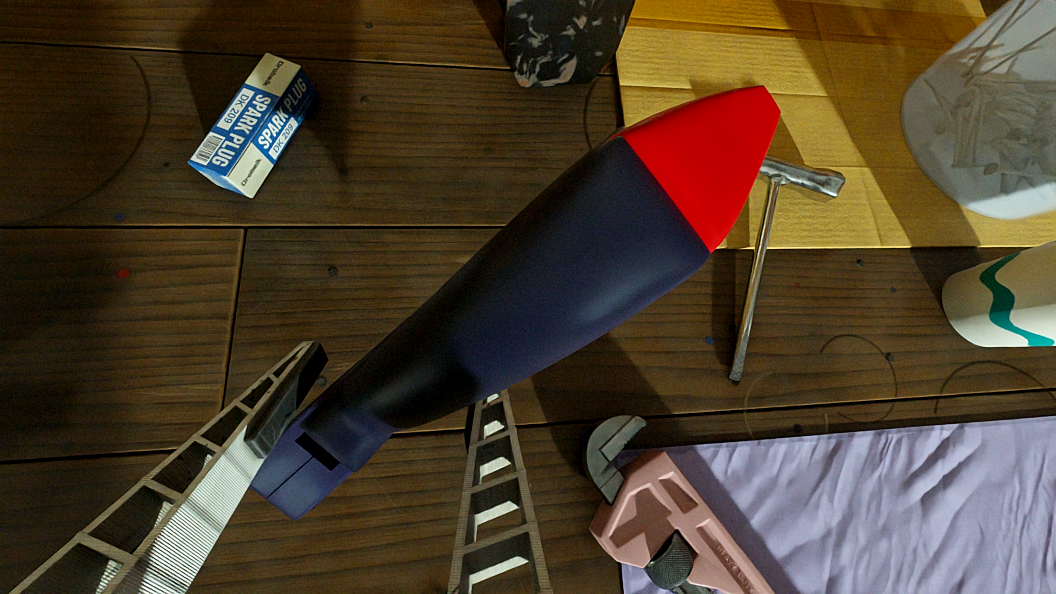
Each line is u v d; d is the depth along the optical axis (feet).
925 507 0.824
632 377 0.818
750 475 0.794
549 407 0.782
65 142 0.789
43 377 0.684
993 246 1.021
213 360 0.725
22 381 0.678
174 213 0.782
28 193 0.756
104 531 0.198
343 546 0.679
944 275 0.985
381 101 0.904
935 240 0.992
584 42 0.863
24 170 0.766
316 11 0.942
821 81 1.078
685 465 0.782
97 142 0.797
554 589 0.703
